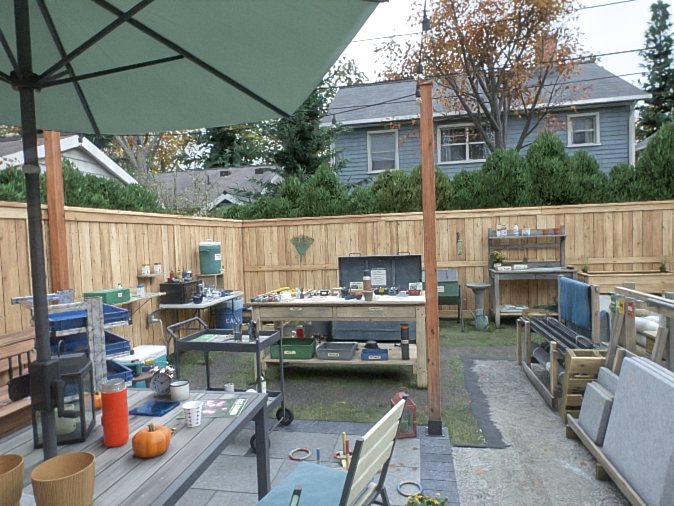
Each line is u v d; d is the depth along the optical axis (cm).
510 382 416.3
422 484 251.3
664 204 650.0
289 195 880.6
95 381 238.0
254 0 126.0
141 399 204.2
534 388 398.1
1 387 327.6
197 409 171.9
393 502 235.3
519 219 692.5
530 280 693.6
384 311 410.9
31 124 131.6
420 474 262.4
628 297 265.8
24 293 349.0
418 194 798.1
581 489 240.5
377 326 570.2
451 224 713.3
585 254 676.1
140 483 132.5
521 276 634.9
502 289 702.7
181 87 193.8
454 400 370.8
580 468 261.7
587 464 266.1
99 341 238.7
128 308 473.8
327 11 122.3
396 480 256.3
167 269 549.3
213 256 598.9
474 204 785.2
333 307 420.3
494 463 271.0
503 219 697.2
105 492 128.3
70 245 396.9
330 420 343.1
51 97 197.9
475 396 382.0
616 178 752.2
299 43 141.5
